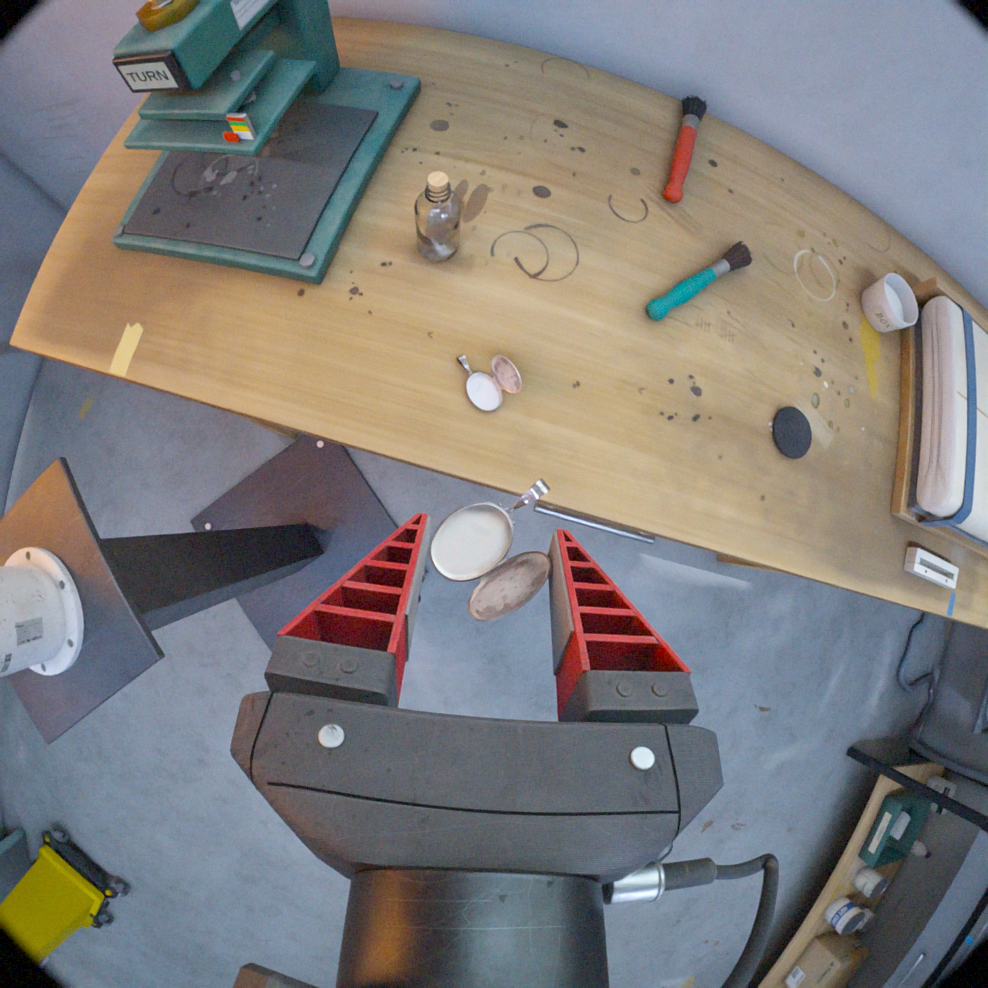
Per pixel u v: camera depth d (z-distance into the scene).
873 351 0.458
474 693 1.260
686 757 0.091
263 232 0.357
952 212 0.398
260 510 1.209
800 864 1.353
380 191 0.400
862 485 0.444
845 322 0.456
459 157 0.412
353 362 0.388
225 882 1.109
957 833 1.027
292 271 0.366
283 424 0.379
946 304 0.395
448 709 1.248
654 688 0.112
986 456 0.382
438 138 0.411
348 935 0.059
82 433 1.158
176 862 1.091
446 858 0.069
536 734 0.093
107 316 0.361
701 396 0.423
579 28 0.389
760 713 1.359
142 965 0.993
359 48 0.409
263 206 0.358
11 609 0.241
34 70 0.403
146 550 0.478
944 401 0.392
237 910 1.102
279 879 1.138
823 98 0.358
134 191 0.369
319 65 0.340
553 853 0.071
